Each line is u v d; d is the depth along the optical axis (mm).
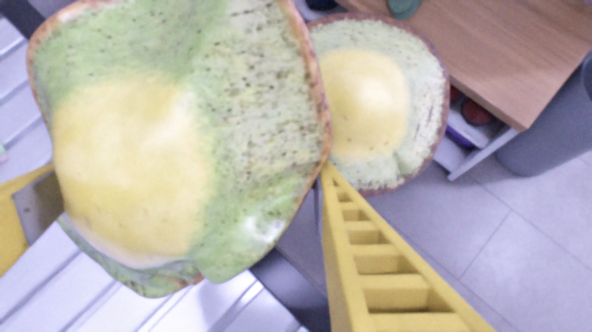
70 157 96
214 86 92
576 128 968
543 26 914
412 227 1253
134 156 92
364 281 65
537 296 1183
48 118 126
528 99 857
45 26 110
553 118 1016
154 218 95
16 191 104
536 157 1154
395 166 139
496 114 873
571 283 1193
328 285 89
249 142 97
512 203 1271
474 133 1064
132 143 92
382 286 64
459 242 1236
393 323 56
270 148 98
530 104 854
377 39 136
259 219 104
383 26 140
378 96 122
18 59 417
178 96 92
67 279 347
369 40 136
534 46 898
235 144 96
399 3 906
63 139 99
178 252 103
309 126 96
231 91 93
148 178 92
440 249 1231
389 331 54
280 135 97
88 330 334
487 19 922
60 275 360
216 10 89
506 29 913
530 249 1226
